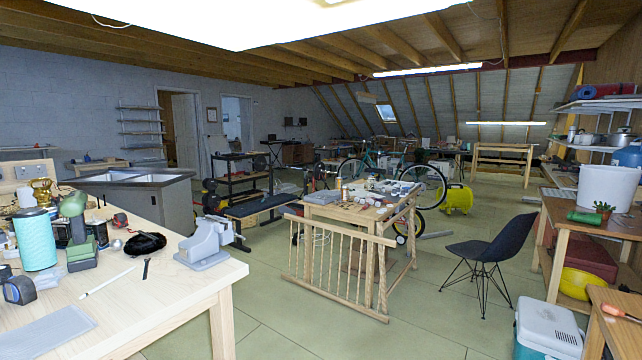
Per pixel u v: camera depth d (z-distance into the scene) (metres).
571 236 3.218
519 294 2.250
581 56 4.242
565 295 1.787
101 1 0.118
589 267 1.966
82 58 4.414
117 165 4.567
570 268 1.919
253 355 1.638
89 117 4.576
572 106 2.797
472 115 7.919
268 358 1.618
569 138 2.862
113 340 0.610
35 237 0.843
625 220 1.677
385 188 2.629
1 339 0.577
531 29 3.340
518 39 3.734
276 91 8.063
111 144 4.874
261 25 0.146
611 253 2.615
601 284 1.759
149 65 5.006
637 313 0.934
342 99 9.364
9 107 3.838
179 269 0.887
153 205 2.508
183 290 0.776
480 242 2.294
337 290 2.121
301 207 3.480
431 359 1.621
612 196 1.808
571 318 1.485
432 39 3.766
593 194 1.875
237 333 1.808
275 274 2.518
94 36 3.389
